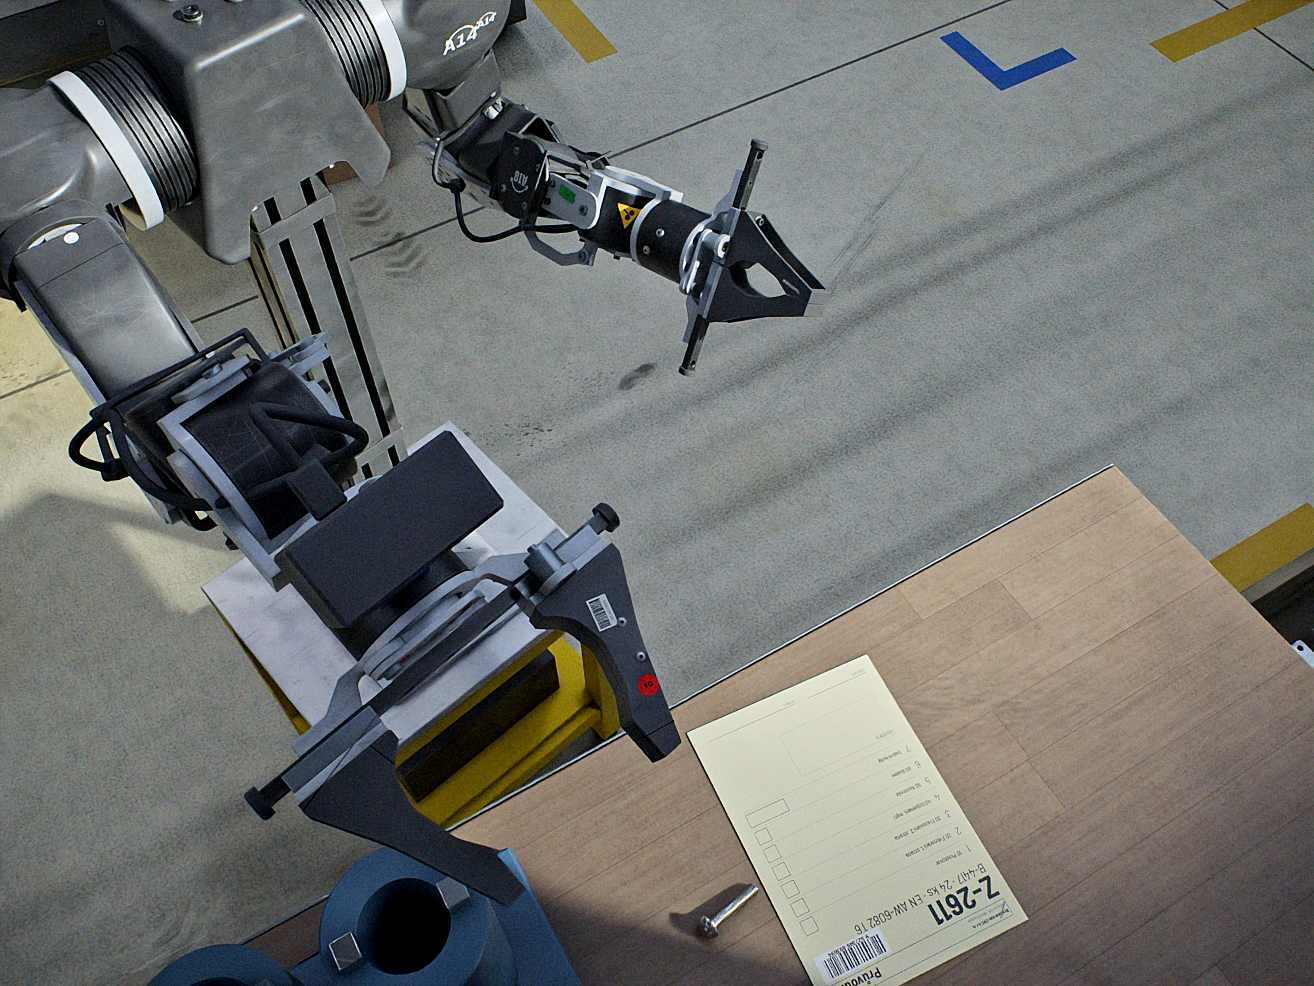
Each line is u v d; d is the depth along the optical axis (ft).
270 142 2.515
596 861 2.605
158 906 5.367
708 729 2.770
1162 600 2.960
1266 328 7.263
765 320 7.307
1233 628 2.917
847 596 6.240
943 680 2.842
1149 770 2.717
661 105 8.432
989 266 7.556
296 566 1.193
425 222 7.786
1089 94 8.489
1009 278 7.498
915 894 2.560
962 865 2.594
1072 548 3.044
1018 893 2.565
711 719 2.788
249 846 5.517
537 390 7.007
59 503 6.573
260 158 2.524
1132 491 3.141
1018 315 7.326
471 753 5.182
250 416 1.254
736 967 2.482
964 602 2.958
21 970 5.217
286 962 2.489
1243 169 8.051
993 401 6.955
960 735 2.764
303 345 1.557
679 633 6.122
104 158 2.324
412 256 7.615
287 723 5.853
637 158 8.125
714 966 2.483
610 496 6.591
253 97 2.416
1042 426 6.853
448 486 1.256
